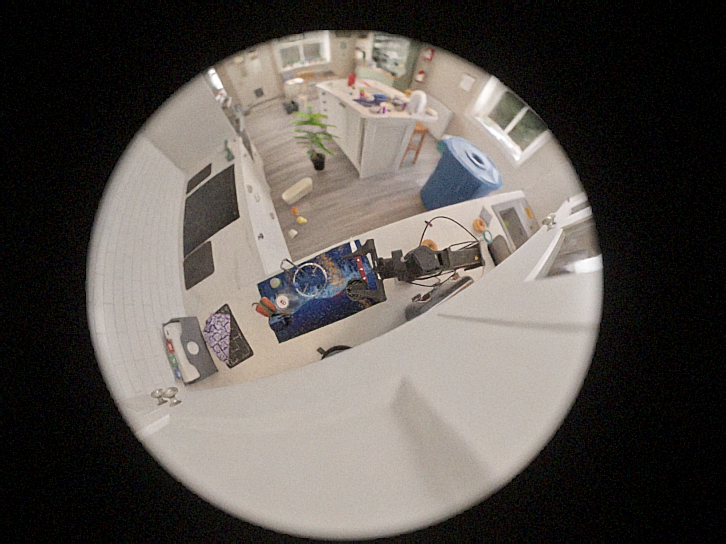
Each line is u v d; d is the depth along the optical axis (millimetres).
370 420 74
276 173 1745
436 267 429
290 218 1670
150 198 421
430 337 134
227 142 694
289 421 89
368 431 65
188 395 182
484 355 67
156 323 424
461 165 854
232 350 646
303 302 675
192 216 722
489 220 705
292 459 52
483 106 700
